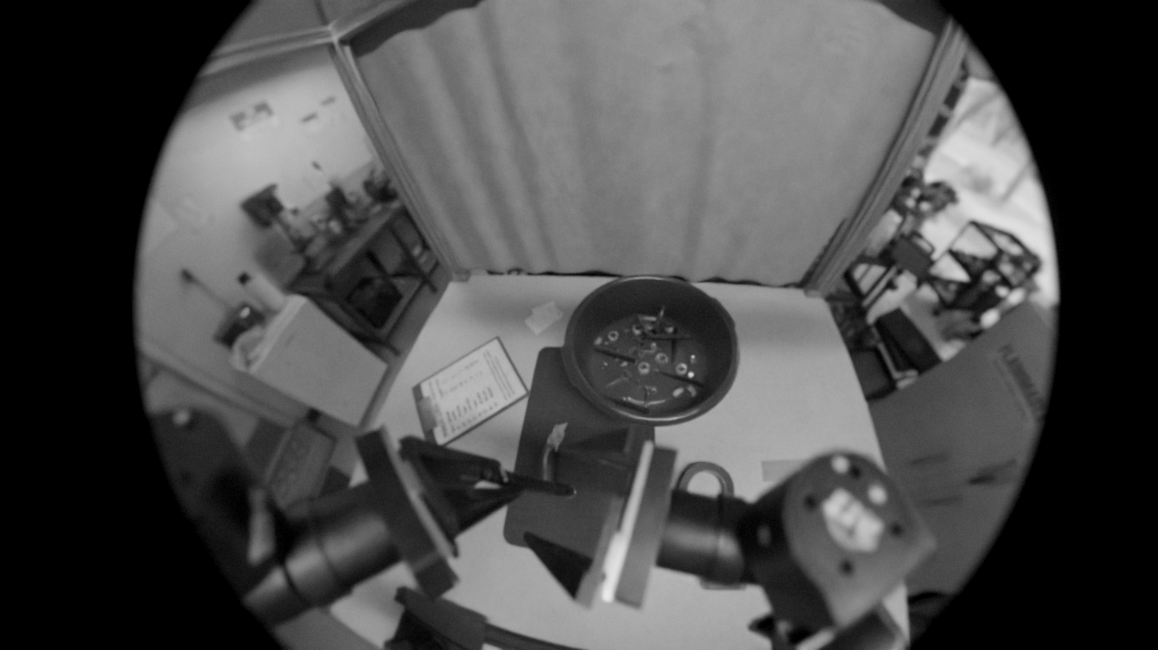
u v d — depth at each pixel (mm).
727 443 532
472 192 716
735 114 459
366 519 94
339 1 982
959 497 443
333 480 1165
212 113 582
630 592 104
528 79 464
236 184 828
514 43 403
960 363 567
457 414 625
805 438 505
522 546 431
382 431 142
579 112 527
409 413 634
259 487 56
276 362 888
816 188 531
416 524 100
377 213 1671
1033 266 862
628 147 562
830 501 73
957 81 1458
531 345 751
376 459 123
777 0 275
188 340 652
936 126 2163
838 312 1654
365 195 1788
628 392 631
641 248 786
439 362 737
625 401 592
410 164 648
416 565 83
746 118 466
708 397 479
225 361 850
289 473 1043
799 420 534
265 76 780
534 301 858
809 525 69
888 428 878
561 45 415
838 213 585
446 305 887
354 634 631
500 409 630
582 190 694
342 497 98
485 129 559
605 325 744
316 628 597
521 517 470
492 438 587
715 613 319
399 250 2285
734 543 113
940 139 2212
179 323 607
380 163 1867
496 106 520
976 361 501
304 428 1249
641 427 580
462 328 813
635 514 136
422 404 641
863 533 60
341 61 361
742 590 337
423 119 538
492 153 609
